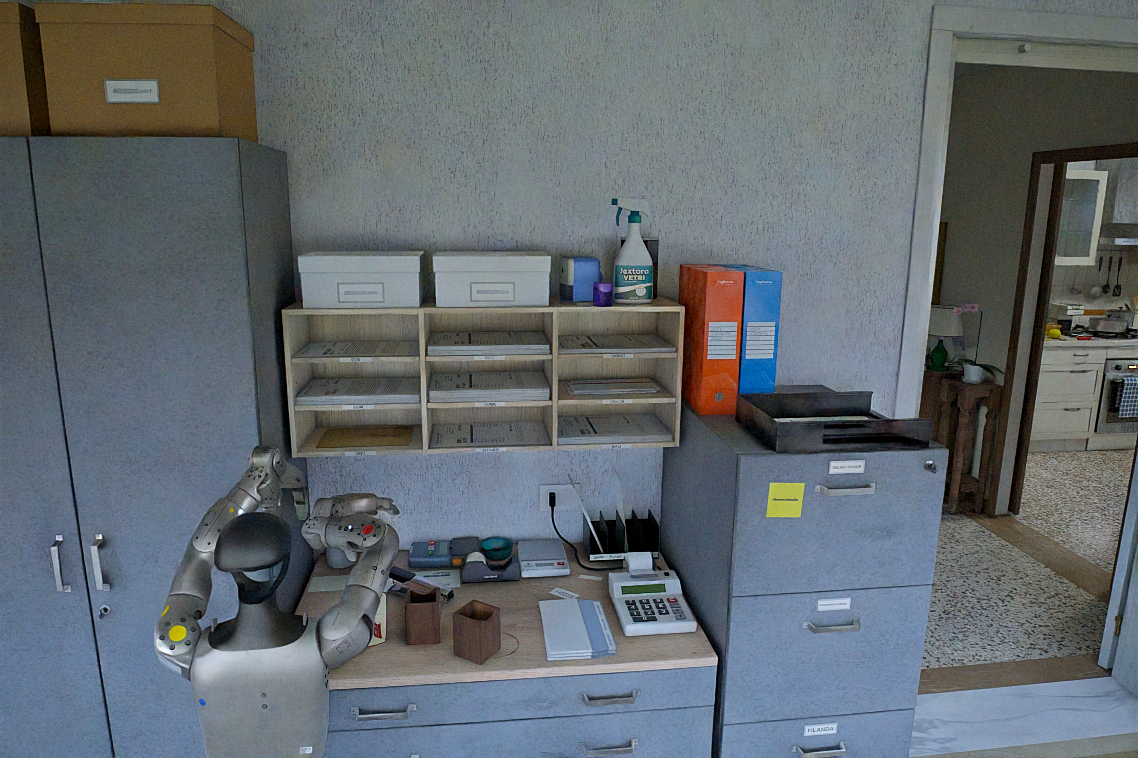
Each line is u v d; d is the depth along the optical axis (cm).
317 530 144.3
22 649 166.0
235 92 164.8
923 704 283.0
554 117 196.9
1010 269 442.1
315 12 184.7
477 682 159.0
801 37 200.0
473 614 168.1
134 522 163.0
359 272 177.4
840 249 213.8
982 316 468.2
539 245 203.4
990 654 315.5
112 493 161.1
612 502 221.8
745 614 163.1
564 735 164.2
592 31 193.4
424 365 181.9
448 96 192.6
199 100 153.5
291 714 122.2
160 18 149.1
